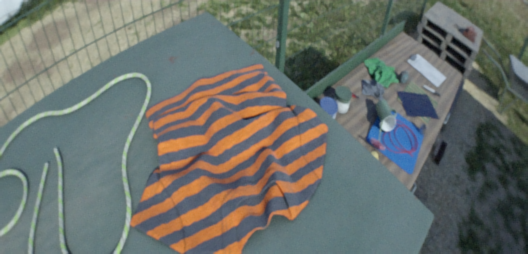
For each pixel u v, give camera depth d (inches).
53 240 11.63
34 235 11.55
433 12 141.51
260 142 16.60
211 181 13.88
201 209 13.56
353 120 52.61
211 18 27.47
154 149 16.18
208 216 13.42
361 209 14.37
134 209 13.51
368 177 15.76
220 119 16.10
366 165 16.34
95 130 16.84
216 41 24.47
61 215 12.34
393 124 49.54
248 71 21.23
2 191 12.79
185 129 16.03
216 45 24.02
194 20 27.12
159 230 12.63
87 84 20.01
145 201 13.65
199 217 13.36
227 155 15.66
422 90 61.20
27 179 13.69
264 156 15.43
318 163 15.97
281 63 77.47
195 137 16.14
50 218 12.38
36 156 14.93
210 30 25.79
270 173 14.43
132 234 12.61
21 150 15.09
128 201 13.45
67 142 15.97
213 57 22.77
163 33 25.30
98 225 12.64
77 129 16.78
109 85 19.67
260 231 13.37
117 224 12.84
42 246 11.28
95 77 20.63
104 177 14.56
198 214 13.41
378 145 45.63
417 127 52.69
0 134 15.81
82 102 18.16
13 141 15.52
